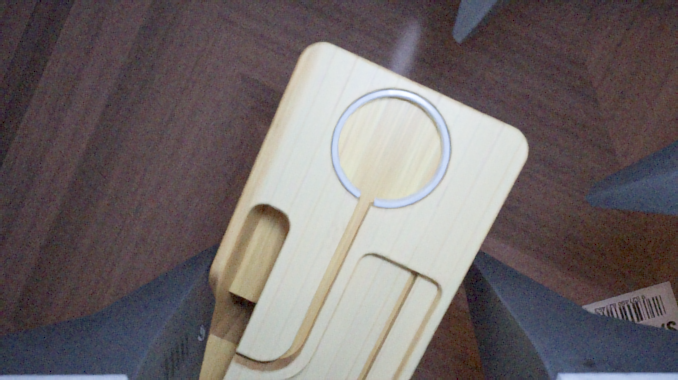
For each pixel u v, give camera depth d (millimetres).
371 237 112
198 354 112
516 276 112
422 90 106
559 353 81
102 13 292
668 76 266
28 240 301
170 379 93
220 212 290
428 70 277
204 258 124
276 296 116
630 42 267
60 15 295
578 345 83
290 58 284
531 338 85
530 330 88
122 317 94
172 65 290
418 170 115
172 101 290
